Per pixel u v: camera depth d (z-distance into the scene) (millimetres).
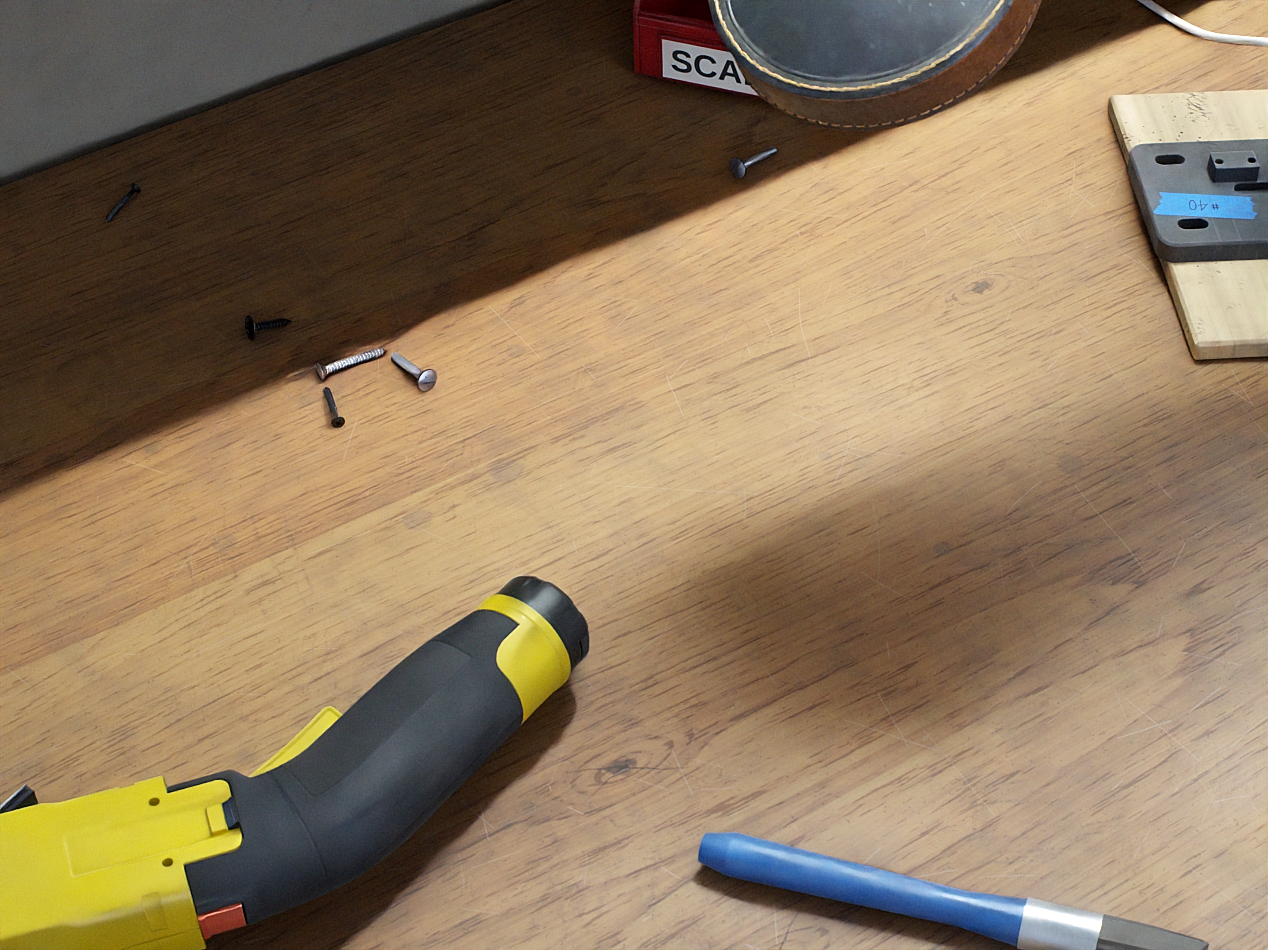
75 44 1047
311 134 1076
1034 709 810
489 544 877
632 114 1081
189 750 807
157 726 815
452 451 915
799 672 826
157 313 983
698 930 746
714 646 836
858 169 1045
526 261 1002
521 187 1041
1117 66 1101
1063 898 751
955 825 774
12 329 978
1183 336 955
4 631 850
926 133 1064
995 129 1065
